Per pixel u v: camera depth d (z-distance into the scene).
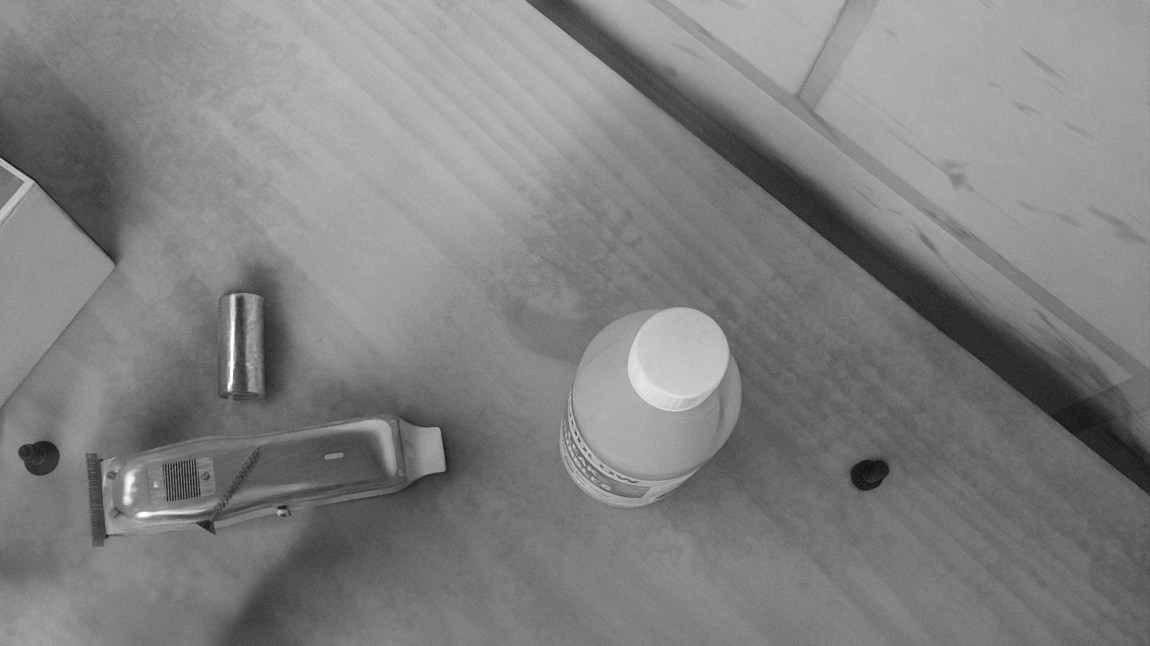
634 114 0.560
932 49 0.438
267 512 0.491
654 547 0.503
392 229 0.542
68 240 0.484
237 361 0.502
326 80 0.563
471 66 0.566
